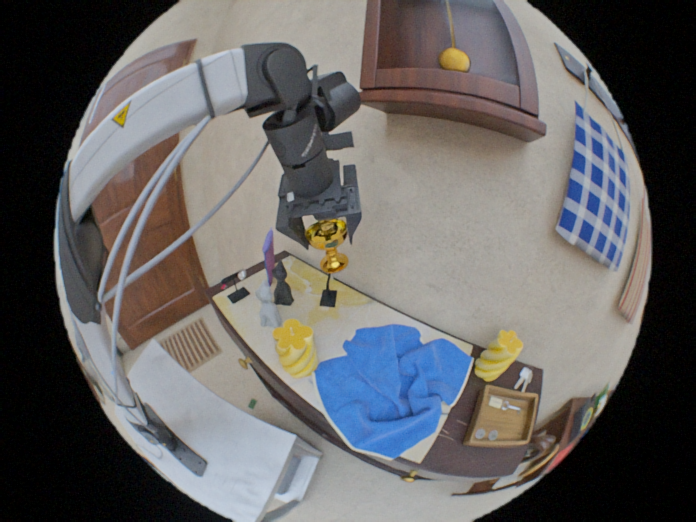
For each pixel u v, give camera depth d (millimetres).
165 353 280
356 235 509
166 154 798
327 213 252
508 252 305
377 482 462
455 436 203
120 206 594
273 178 630
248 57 92
